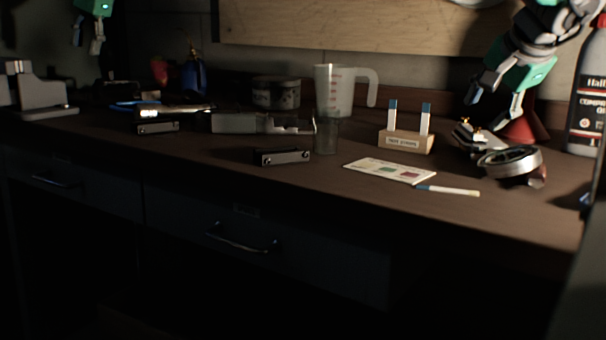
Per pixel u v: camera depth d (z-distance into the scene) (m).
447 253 1.284
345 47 1.291
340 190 0.673
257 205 0.779
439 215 0.594
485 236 0.558
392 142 0.882
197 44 1.609
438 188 0.681
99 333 1.503
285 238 0.761
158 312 1.594
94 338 1.480
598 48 0.811
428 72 1.204
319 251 0.730
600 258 0.277
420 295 1.356
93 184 1.021
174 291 1.597
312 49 1.371
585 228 0.317
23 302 1.342
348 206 0.652
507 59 0.658
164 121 1.014
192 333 1.492
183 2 1.601
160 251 1.971
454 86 1.177
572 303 0.233
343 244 0.702
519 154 0.743
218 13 1.530
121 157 0.905
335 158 0.825
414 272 0.759
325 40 1.319
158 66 1.468
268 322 1.563
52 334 1.752
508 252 0.548
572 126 0.858
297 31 1.362
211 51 1.582
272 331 1.259
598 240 0.299
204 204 0.848
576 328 0.214
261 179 0.727
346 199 0.651
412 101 1.222
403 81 1.245
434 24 1.151
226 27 1.499
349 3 1.257
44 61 1.572
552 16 0.603
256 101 1.252
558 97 1.061
